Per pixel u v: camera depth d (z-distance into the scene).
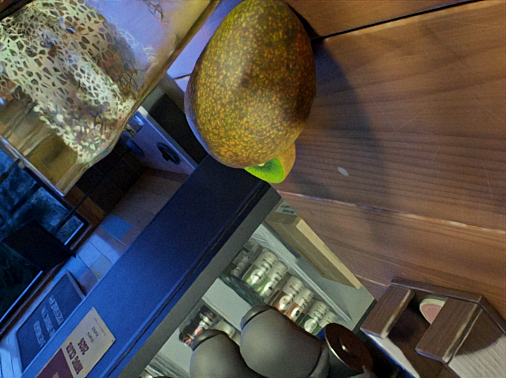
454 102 0.249
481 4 0.191
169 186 3.729
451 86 0.241
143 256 2.026
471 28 0.204
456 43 0.216
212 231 1.774
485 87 0.226
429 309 0.491
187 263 1.728
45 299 3.769
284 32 0.259
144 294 1.779
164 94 3.101
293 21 0.263
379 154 0.343
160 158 3.687
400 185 0.357
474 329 0.405
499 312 0.415
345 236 0.524
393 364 5.353
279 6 0.261
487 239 0.334
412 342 0.522
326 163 0.412
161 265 1.855
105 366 1.596
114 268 2.147
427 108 0.268
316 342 0.107
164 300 1.648
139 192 4.125
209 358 0.111
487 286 0.392
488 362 0.411
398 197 0.374
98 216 4.282
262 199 1.712
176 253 1.842
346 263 0.600
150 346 1.556
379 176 0.368
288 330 0.104
